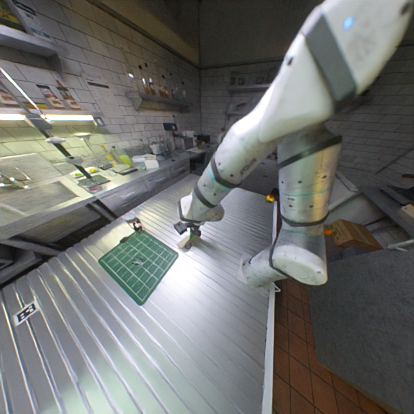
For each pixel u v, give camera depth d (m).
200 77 1.785
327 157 0.179
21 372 0.334
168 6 1.097
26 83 0.659
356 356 0.544
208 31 1.433
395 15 0.078
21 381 0.323
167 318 0.437
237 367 0.359
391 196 0.875
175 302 0.475
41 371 0.337
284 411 0.625
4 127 0.654
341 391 0.681
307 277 0.249
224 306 0.473
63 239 1.081
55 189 0.852
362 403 0.655
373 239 1.081
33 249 0.601
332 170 0.191
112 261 0.588
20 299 0.462
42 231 0.631
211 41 1.476
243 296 0.503
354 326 0.595
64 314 0.439
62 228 0.701
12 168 0.711
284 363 0.749
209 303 0.478
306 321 0.911
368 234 1.127
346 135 1.418
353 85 0.093
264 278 0.419
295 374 0.718
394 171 1.319
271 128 0.144
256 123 0.153
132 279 0.530
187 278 0.547
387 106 1.157
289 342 0.821
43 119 0.558
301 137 0.190
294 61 0.106
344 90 0.097
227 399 0.318
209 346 0.389
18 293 0.477
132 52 1.000
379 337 0.503
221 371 0.352
